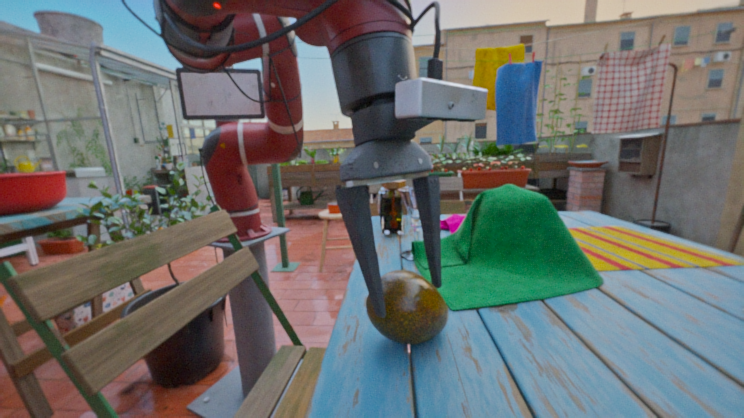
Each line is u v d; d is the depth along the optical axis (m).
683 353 0.279
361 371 0.276
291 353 0.697
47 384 1.280
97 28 5.754
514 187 0.502
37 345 1.563
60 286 0.369
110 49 3.074
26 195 1.095
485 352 0.293
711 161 2.292
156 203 5.087
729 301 0.363
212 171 0.931
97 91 3.005
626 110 1.927
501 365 0.275
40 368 1.383
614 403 0.230
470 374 0.266
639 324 0.326
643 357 0.277
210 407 1.105
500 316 0.354
